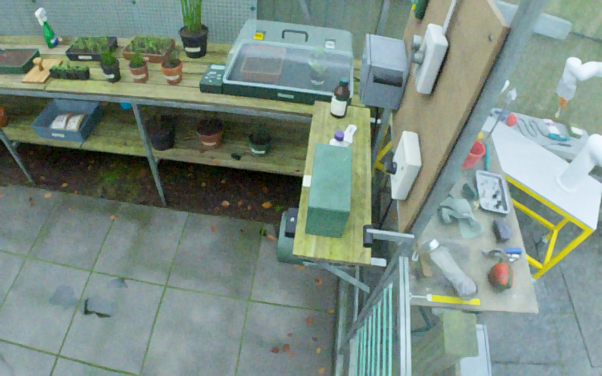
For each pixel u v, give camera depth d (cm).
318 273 196.7
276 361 166.2
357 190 111.5
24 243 184.6
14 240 184.7
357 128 128.4
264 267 195.5
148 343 163.5
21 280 171.5
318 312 183.4
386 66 92.6
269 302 184.1
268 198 223.1
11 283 169.5
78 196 208.6
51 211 199.9
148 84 154.0
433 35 64.0
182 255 194.0
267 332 174.4
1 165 216.1
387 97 99.8
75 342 157.5
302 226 101.8
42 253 182.8
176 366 158.8
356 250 99.0
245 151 195.3
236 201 219.1
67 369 149.3
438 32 64.9
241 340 170.7
